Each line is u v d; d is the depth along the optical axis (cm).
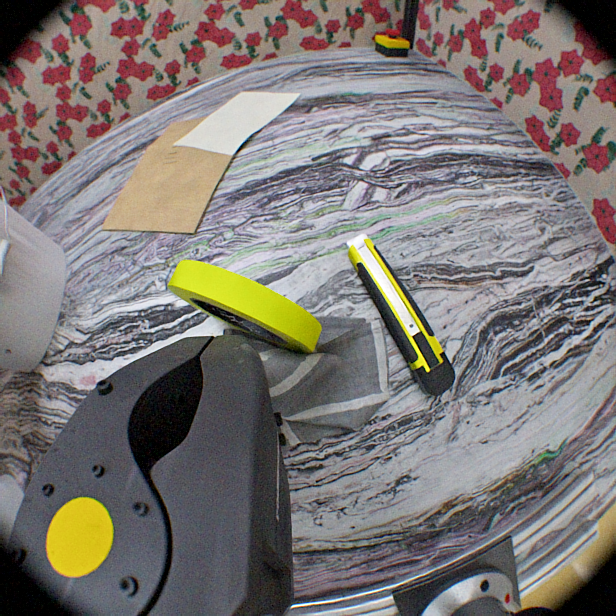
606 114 15.3
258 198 31.7
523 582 11.1
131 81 39.0
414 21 39.0
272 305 15.3
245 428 5.7
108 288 30.2
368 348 24.2
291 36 43.3
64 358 27.7
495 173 30.6
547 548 13.2
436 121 35.0
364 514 19.7
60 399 25.7
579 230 26.5
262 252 29.1
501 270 25.9
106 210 35.7
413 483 20.3
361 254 26.2
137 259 31.0
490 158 31.7
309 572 17.7
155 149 37.6
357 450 22.0
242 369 8.2
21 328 22.6
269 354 17.6
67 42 20.9
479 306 25.0
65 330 29.2
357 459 21.7
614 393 18.3
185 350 9.8
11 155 33.0
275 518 5.8
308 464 22.0
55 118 34.5
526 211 28.1
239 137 34.9
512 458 19.3
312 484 21.3
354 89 39.5
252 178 33.0
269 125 36.9
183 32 33.2
